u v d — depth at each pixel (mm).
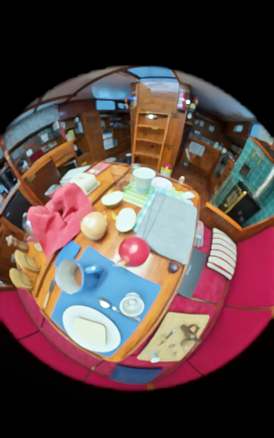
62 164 987
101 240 286
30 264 182
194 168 1903
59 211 299
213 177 1421
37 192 756
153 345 224
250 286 194
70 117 556
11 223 463
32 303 270
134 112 703
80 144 1321
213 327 240
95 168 487
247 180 342
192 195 394
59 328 117
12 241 147
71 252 252
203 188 1596
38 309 268
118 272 241
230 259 415
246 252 370
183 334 246
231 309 232
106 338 129
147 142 1185
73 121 720
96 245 278
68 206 274
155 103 465
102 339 120
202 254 520
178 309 386
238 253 461
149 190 391
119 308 193
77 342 94
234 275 402
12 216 462
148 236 267
